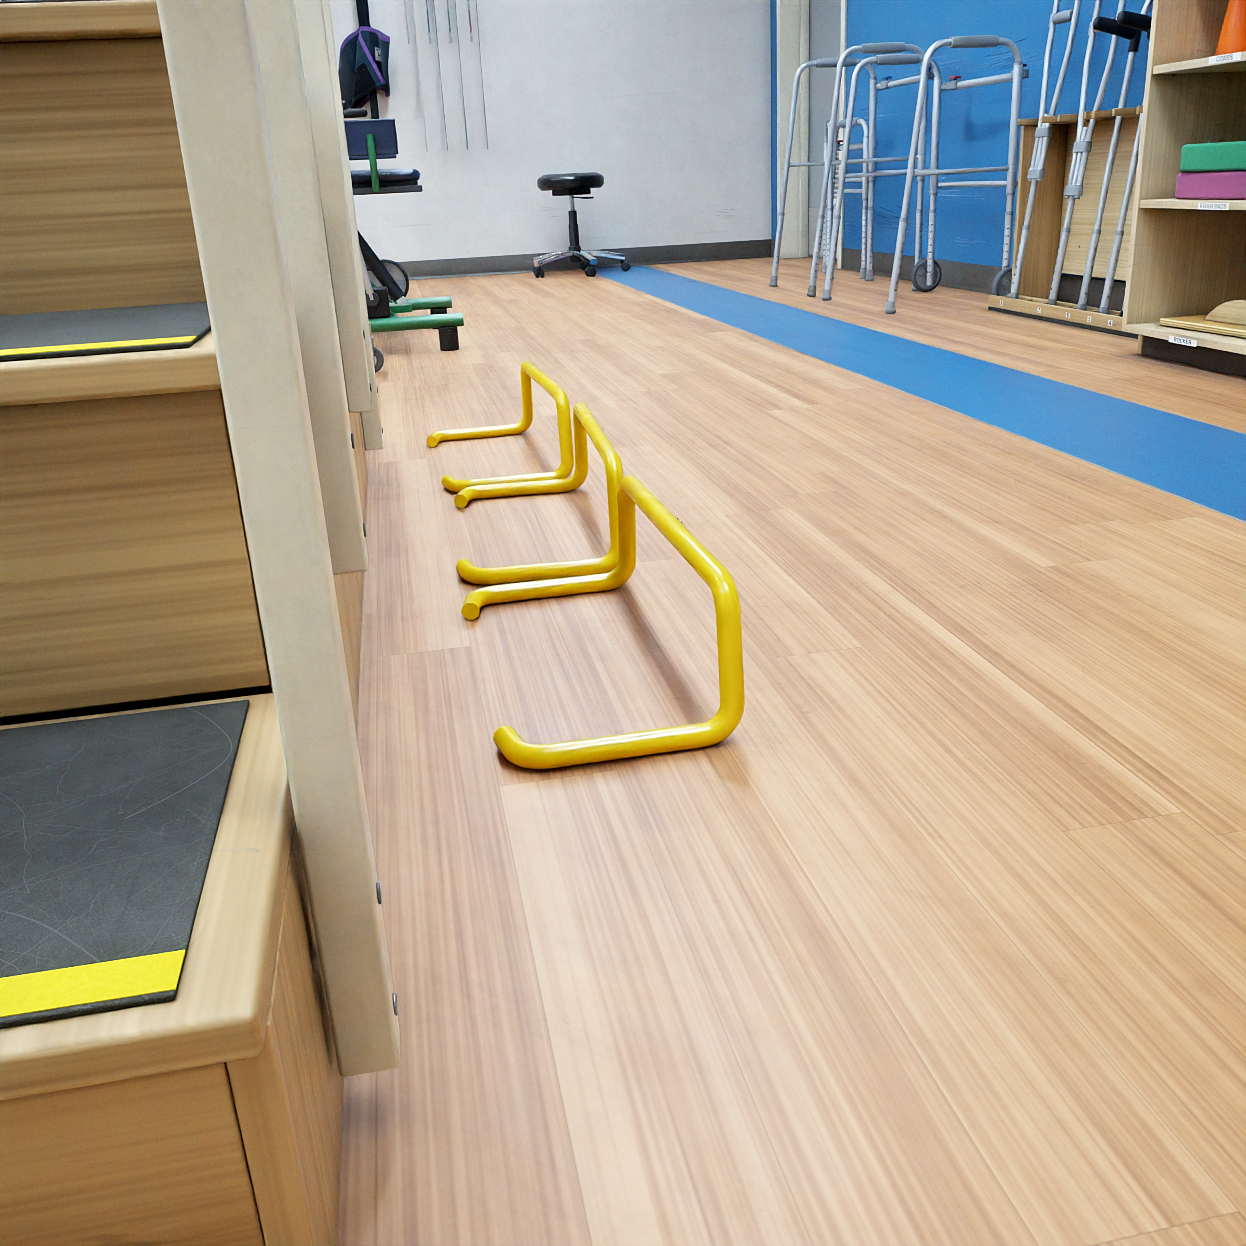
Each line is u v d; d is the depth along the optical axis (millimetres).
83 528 637
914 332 3504
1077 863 832
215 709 662
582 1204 575
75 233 836
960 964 733
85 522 636
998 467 1916
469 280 6298
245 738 631
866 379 2768
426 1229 565
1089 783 937
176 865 508
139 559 649
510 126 6369
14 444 616
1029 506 1692
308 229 806
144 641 665
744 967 741
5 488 622
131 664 668
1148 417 2222
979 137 4374
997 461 1954
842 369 2922
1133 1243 539
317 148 1429
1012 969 726
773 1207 568
